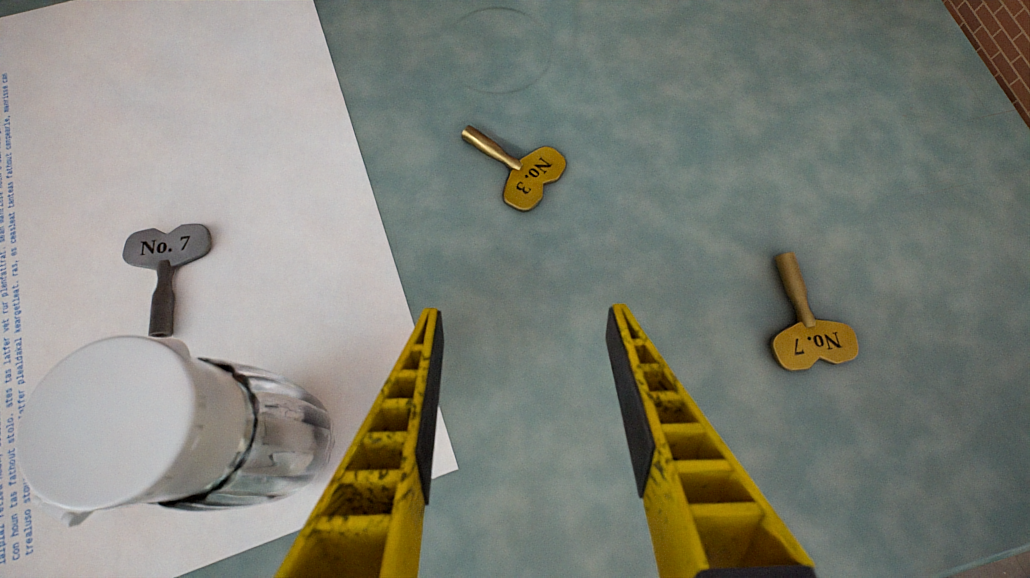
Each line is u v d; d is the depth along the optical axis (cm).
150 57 27.1
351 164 25.2
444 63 27.4
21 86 26.4
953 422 21.6
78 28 27.7
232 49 27.4
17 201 24.2
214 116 26.0
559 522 20.1
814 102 26.9
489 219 24.4
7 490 20.1
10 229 23.8
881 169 25.6
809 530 20.1
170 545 19.6
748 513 9.9
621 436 21.2
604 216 24.5
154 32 27.7
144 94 26.4
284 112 26.1
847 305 23.2
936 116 26.7
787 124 26.4
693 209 24.7
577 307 23.0
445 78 27.0
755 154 25.8
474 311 22.9
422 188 24.9
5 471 20.3
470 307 22.9
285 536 19.8
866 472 20.9
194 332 22.3
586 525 20.1
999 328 23.0
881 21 28.8
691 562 9.3
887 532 20.2
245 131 25.7
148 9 28.2
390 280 23.2
